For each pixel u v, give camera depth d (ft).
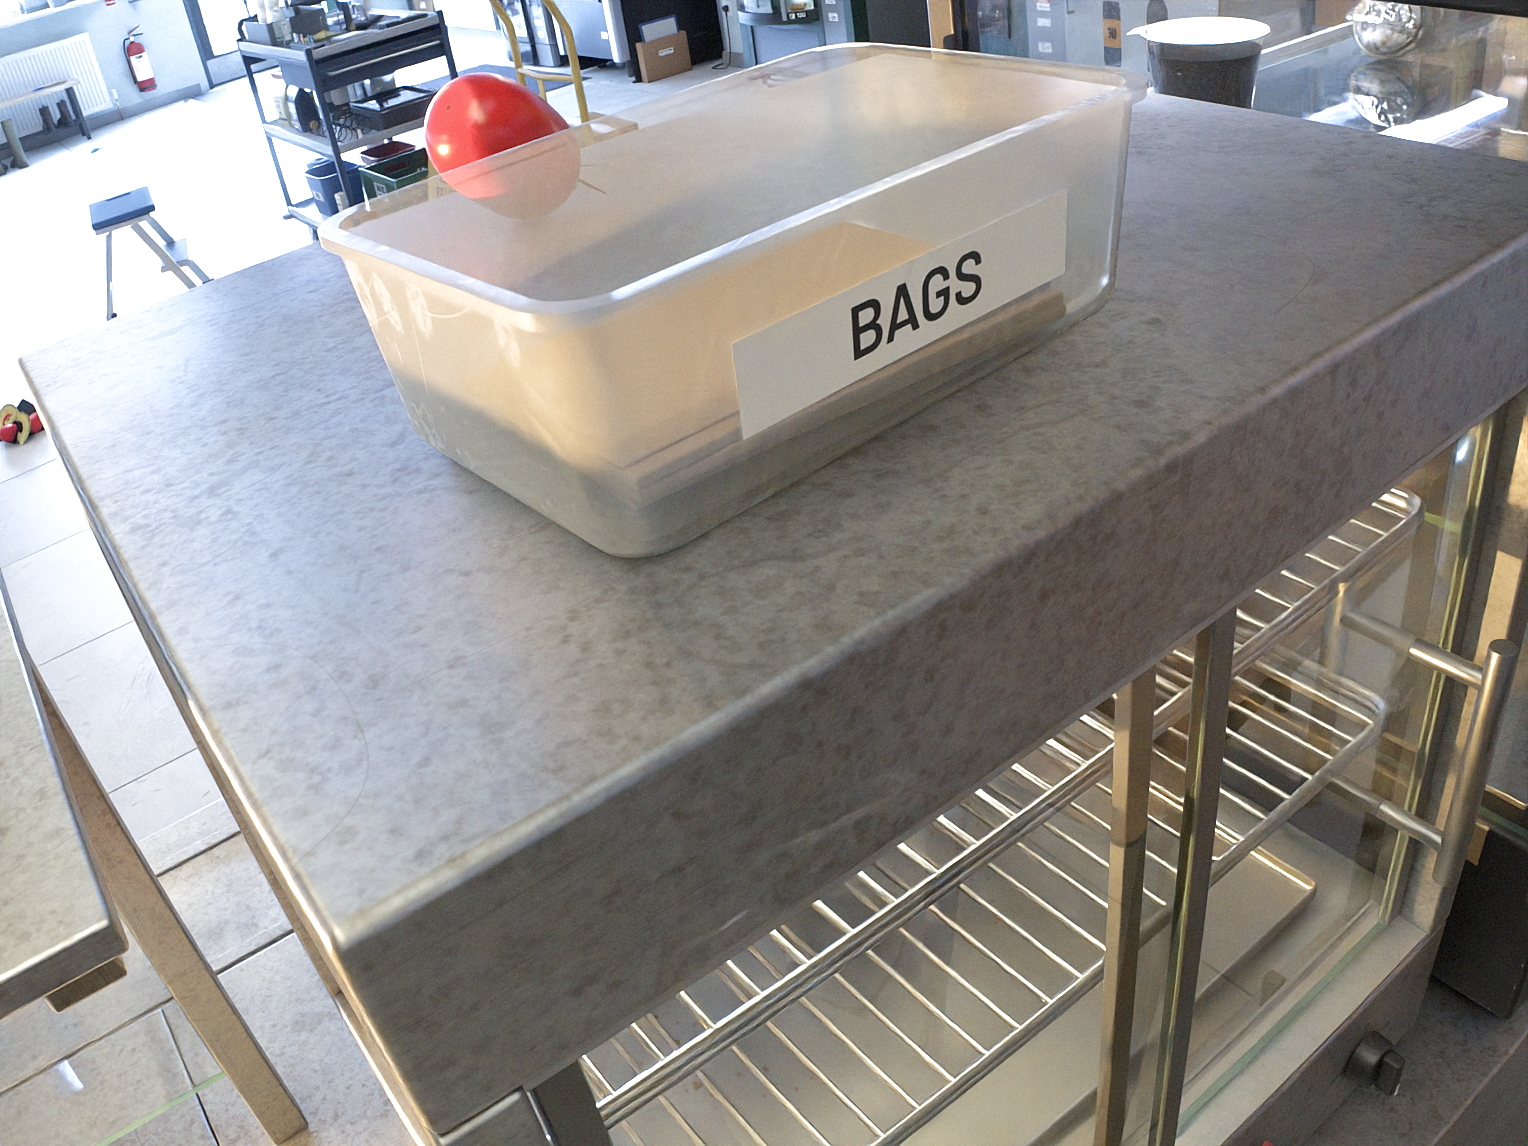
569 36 11.261
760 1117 2.035
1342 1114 2.253
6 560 11.394
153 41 31.341
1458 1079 2.264
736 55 23.713
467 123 1.600
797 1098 2.056
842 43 19.328
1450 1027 2.360
